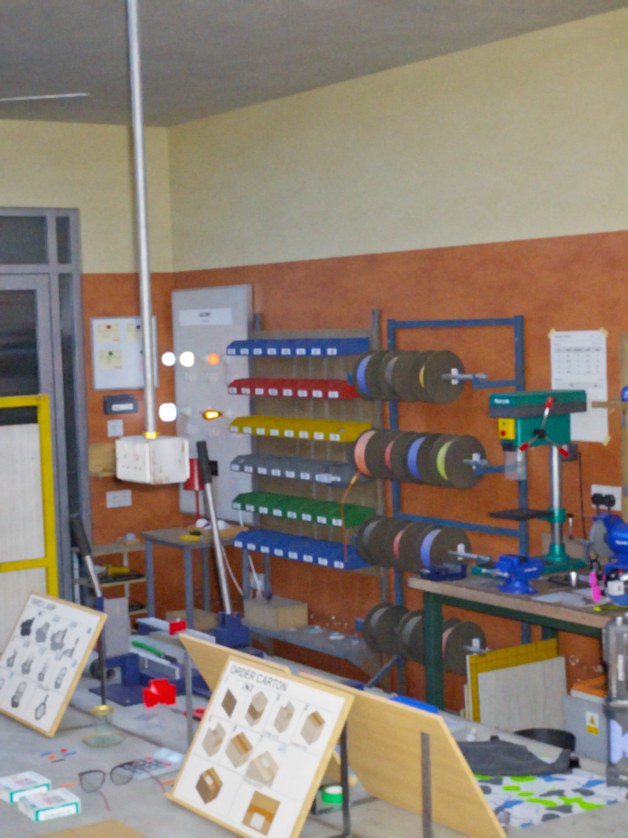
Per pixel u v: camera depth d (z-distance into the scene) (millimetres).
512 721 5549
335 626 7251
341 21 5500
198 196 8072
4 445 4719
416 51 6175
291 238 7344
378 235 6751
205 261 8056
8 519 4736
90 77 6552
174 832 2912
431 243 6439
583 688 5411
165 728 3664
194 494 8240
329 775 3213
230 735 3040
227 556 8073
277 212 7433
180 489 8370
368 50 6115
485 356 6194
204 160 7993
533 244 5908
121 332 8190
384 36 5822
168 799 3116
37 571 4798
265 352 7214
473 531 6334
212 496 4249
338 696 2834
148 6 5131
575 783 3128
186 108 7592
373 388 6350
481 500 6277
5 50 5853
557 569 5555
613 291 5564
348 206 6928
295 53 6128
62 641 3775
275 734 2928
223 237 7883
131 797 3137
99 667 4034
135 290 8241
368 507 6851
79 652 3682
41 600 3970
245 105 7555
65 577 8113
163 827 2943
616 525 5414
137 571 8318
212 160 7924
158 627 4651
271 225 7487
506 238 6037
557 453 5651
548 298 5857
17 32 5505
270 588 7704
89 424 8120
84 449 8146
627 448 5517
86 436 8149
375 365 6351
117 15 5263
